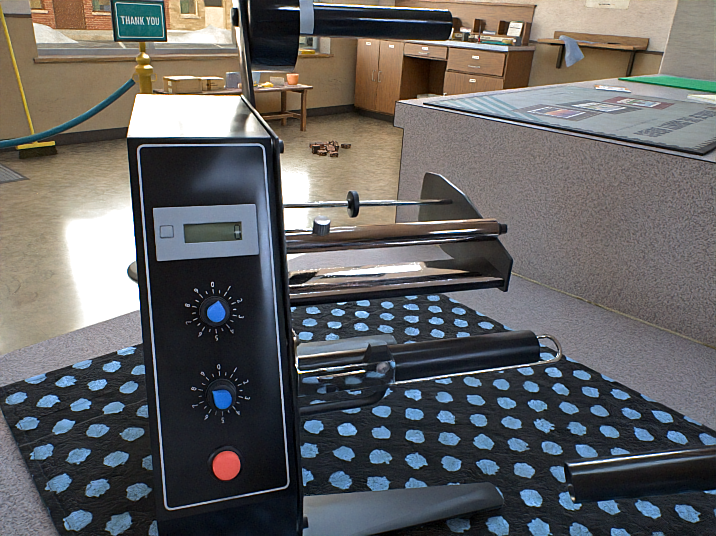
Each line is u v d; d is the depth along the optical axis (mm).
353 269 351
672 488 315
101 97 4959
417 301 622
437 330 567
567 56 5274
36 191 3721
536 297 658
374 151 5345
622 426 449
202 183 282
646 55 5166
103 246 2984
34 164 4282
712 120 753
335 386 295
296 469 301
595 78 5517
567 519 362
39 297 2453
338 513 341
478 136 695
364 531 331
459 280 349
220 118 330
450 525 352
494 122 676
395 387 478
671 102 908
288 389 294
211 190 283
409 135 766
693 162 545
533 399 474
